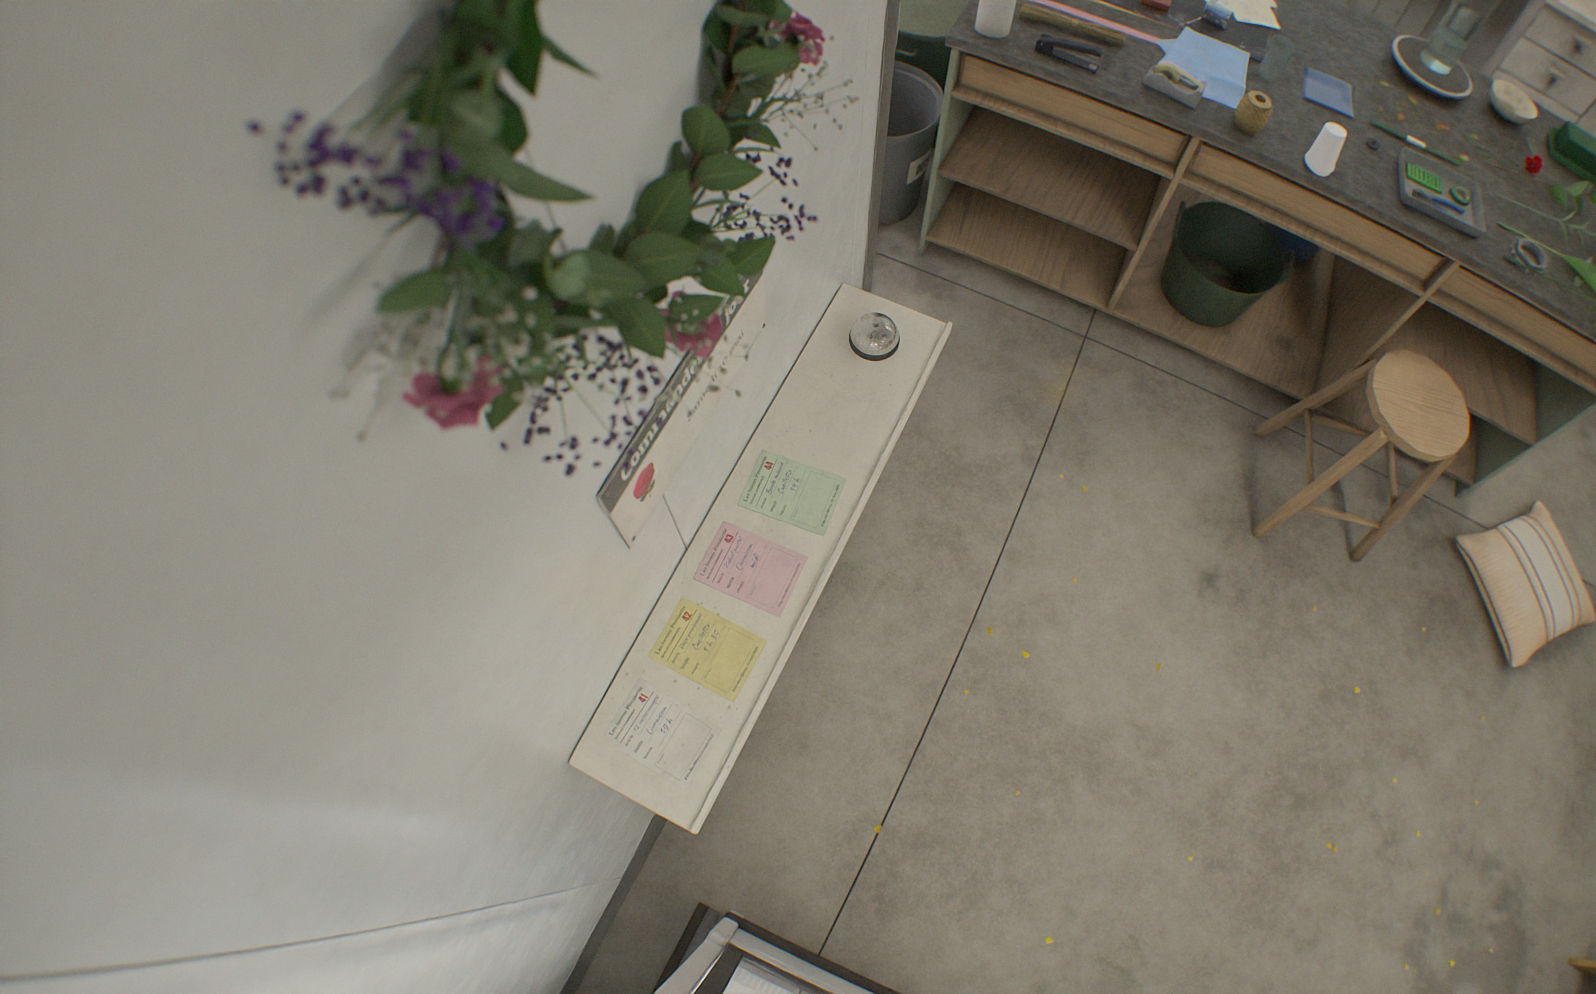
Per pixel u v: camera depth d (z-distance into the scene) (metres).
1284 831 1.952
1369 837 1.929
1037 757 2.060
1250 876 1.907
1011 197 2.305
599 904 1.662
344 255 0.387
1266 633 2.184
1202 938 1.847
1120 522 2.331
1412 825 1.934
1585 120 2.578
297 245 0.354
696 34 0.611
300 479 0.422
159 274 0.287
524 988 1.341
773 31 0.628
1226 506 2.349
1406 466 2.404
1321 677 2.125
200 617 0.380
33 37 0.193
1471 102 1.912
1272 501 2.355
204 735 0.408
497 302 0.447
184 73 0.257
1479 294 1.746
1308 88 1.871
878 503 2.359
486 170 0.366
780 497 1.228
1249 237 2.441
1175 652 2.169
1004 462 2.411
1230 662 2.152
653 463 0.920
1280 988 1.778
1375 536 2.127
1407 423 1.770
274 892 0.521
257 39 0.281
